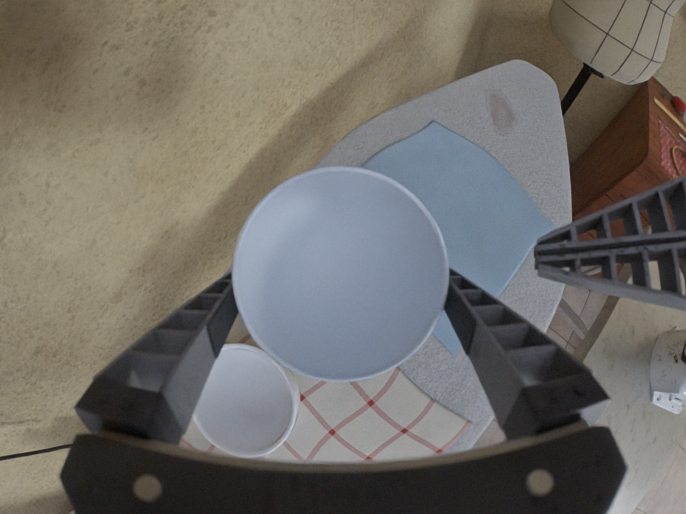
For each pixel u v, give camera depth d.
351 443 0.294
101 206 0.250
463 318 0.106
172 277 0.418
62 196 0.202
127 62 0.184
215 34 0.237
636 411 0.366
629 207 0.078
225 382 0.312
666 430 0.330
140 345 0.086
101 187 0.238
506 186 0.353
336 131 0.569
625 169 0.571
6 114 0.113
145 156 0.266
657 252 0.068
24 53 0.099
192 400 0.082
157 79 0.221
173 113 0.263
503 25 0.853
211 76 0.271
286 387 0.309
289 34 0.312
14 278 0.183
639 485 0.307
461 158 0.369
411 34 0.539
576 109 0.927
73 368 0.307
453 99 0.398
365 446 0.292
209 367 0.097
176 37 0.206
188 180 0.340
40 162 0.165
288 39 0.317
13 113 0.119
